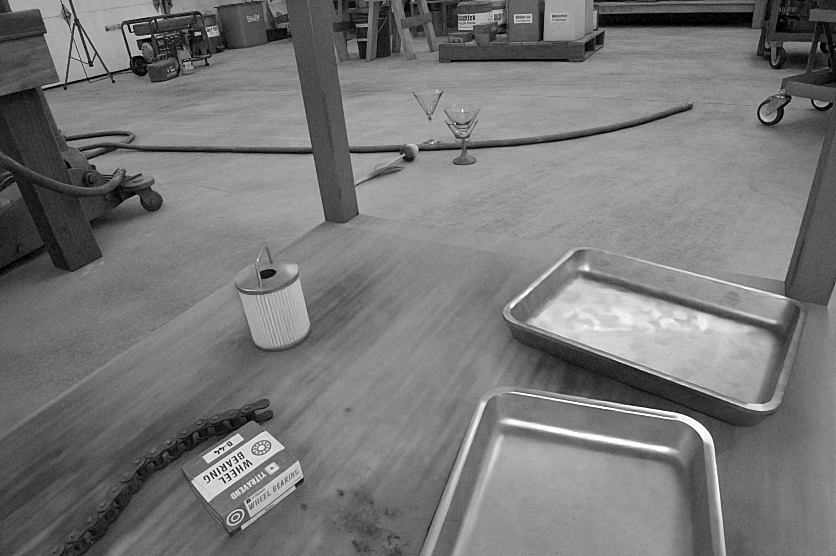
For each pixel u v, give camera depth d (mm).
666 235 1155
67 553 325
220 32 6260
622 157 1626
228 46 6207
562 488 344
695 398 383
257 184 1692
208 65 4859
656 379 392
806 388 403
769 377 410
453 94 2659
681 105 2040
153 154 2161
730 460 353
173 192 1702
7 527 349
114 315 1056
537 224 1257
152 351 523
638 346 463
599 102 2276
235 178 1768
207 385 471
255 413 428
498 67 3282
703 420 386
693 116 1979
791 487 329
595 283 559
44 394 851
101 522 345
